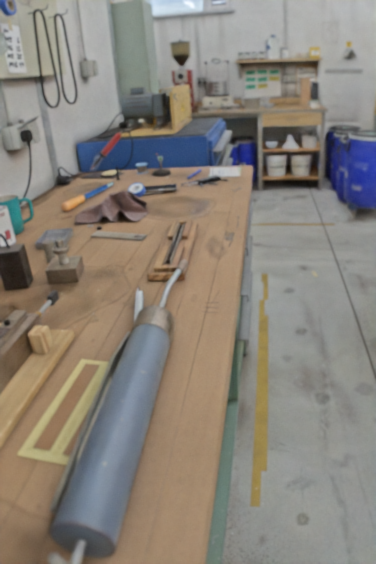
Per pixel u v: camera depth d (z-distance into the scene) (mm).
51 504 346
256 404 1657
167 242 888
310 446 1444
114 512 316
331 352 1915
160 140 1642
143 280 771
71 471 380
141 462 407
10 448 430
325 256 2861
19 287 771
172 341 592
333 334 2041
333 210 3731
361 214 3596
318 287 2477
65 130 1629
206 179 1370
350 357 1870
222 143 1823
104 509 311
